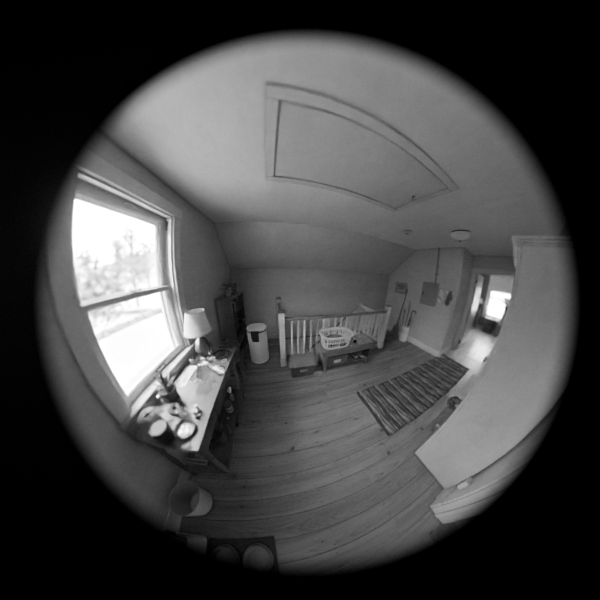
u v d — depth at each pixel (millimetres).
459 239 1102
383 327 2547
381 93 161
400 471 561
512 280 1909
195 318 891
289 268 2771
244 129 349
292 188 940
